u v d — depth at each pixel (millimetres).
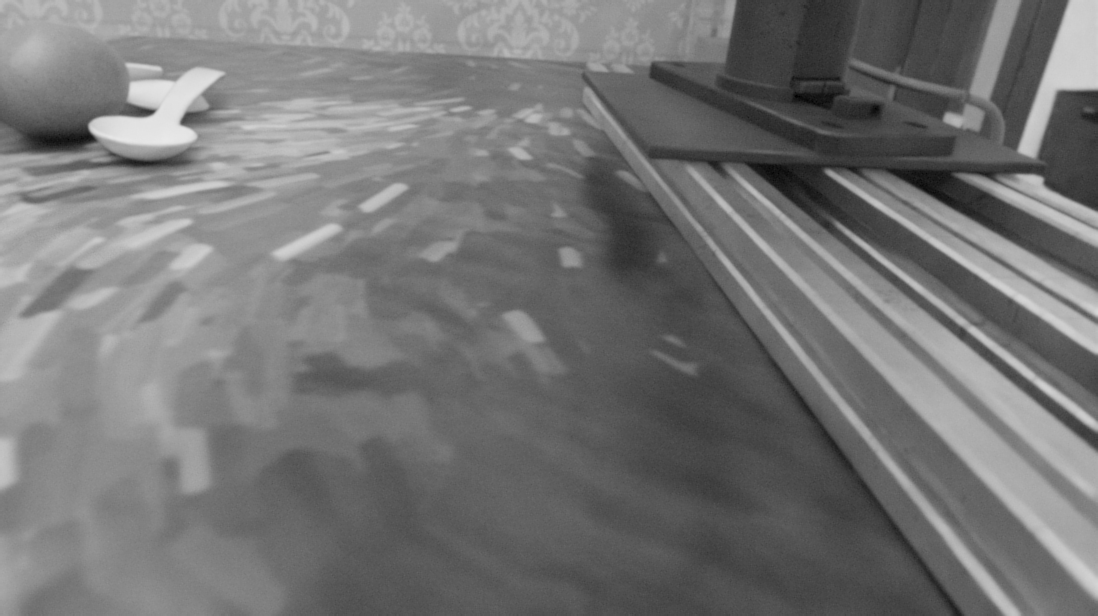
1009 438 165
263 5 721
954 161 352
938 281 272
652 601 152
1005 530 141
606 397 217
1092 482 146
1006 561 148
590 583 155
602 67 557
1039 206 314
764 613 151
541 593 151
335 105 520
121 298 249
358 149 427
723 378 231
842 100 367
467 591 150
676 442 200
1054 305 222
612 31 765
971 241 274
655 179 379
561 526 169
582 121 531
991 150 374
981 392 175
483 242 316
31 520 159
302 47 729
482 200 364
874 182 336
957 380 182
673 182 367
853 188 321
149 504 166
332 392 209
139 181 353
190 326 236
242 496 170
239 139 428
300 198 348
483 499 175
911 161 349
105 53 398
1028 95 2009
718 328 261
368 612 144
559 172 415
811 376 216
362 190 364
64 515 161
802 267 235
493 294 272
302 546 158
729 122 389
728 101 408
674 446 198
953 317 256
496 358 232
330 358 225
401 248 304
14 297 245
